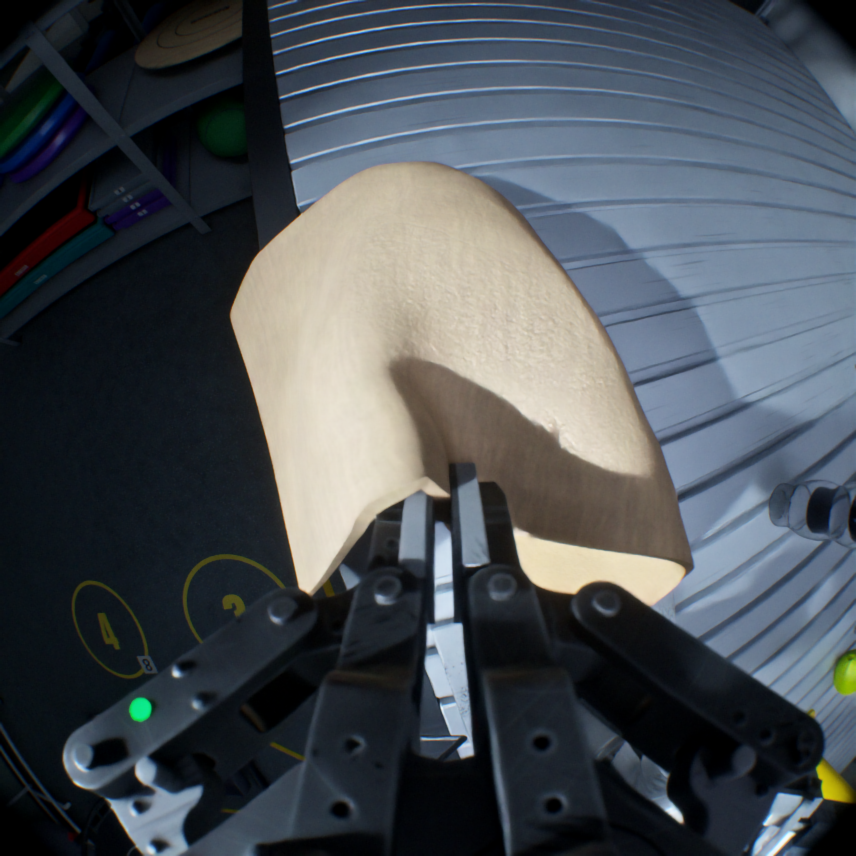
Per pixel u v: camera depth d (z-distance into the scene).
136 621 0.946
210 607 0.964
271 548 0.982
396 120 0.236
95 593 0.942
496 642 0.056
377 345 0.114
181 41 0.435
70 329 0.978
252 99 0.237
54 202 0.678
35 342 0.968
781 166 0.257
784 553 0.234
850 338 0.250
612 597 0.060
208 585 0.967
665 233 0.241
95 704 0.909
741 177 0.251
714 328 0.239
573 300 0.127
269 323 0.224
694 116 0.252
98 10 0.906
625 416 0.119
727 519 0.233
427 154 0.236
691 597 0.239
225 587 0.970
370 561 0.079
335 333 0.122
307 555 0.164
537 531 0.120
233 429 0.992
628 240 0.239
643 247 0.240
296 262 0.204
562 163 0.249
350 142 0.234
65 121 0.438
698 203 0.258
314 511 0.134
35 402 0.960
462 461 0.124
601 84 0.248
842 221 0.262
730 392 0.237
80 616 0.932
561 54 0.248
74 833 0.406
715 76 0.262
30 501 0.941
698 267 0.241
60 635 0.919
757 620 0.231
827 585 0.236
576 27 0.256
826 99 0.293
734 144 0.254
